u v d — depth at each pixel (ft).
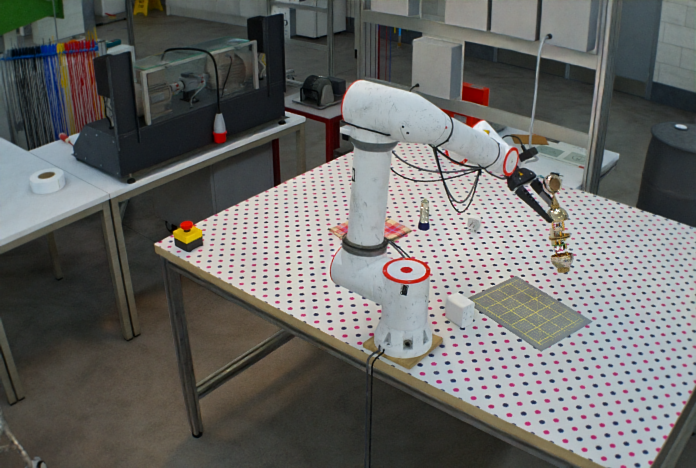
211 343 10.771
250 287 6.926
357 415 9.404
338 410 9.491
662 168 11.826
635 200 15.101
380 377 6.090
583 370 5.773
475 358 5.954
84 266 12.722
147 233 13.819
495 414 5.345
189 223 7.525
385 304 5.816
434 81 10.595
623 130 19.001
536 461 8.578
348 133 11.700
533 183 6.677
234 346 10.713
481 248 7.572
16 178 10.177
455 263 7.306
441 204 8.484
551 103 20.885
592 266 7.233
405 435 9.062
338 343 6.230
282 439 9.002
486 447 8.833
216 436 9.026
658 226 8.008
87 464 8.479
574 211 8.335
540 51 8.961
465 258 7.392
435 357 5.976
